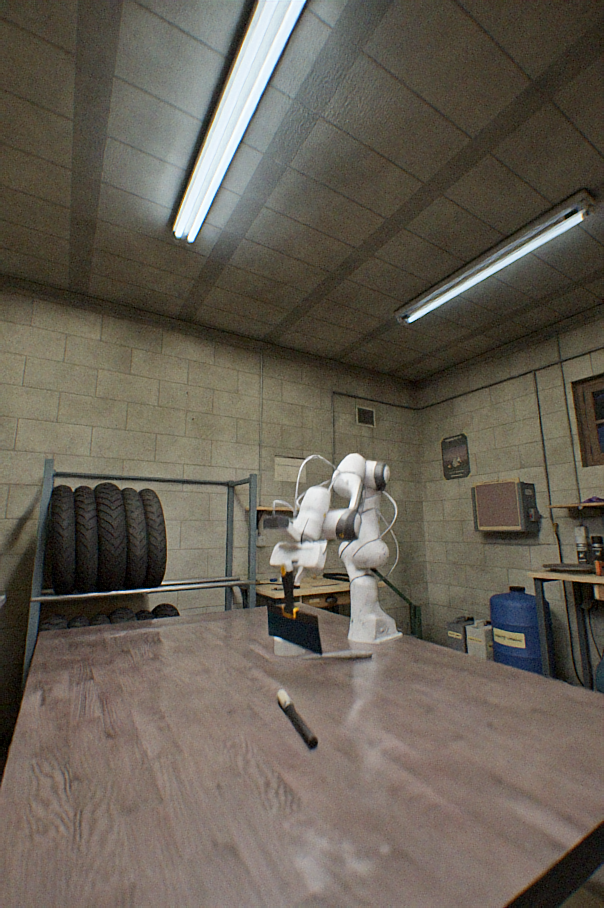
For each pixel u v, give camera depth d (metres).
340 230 2.067
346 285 2.541
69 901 0.447
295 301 2.717
